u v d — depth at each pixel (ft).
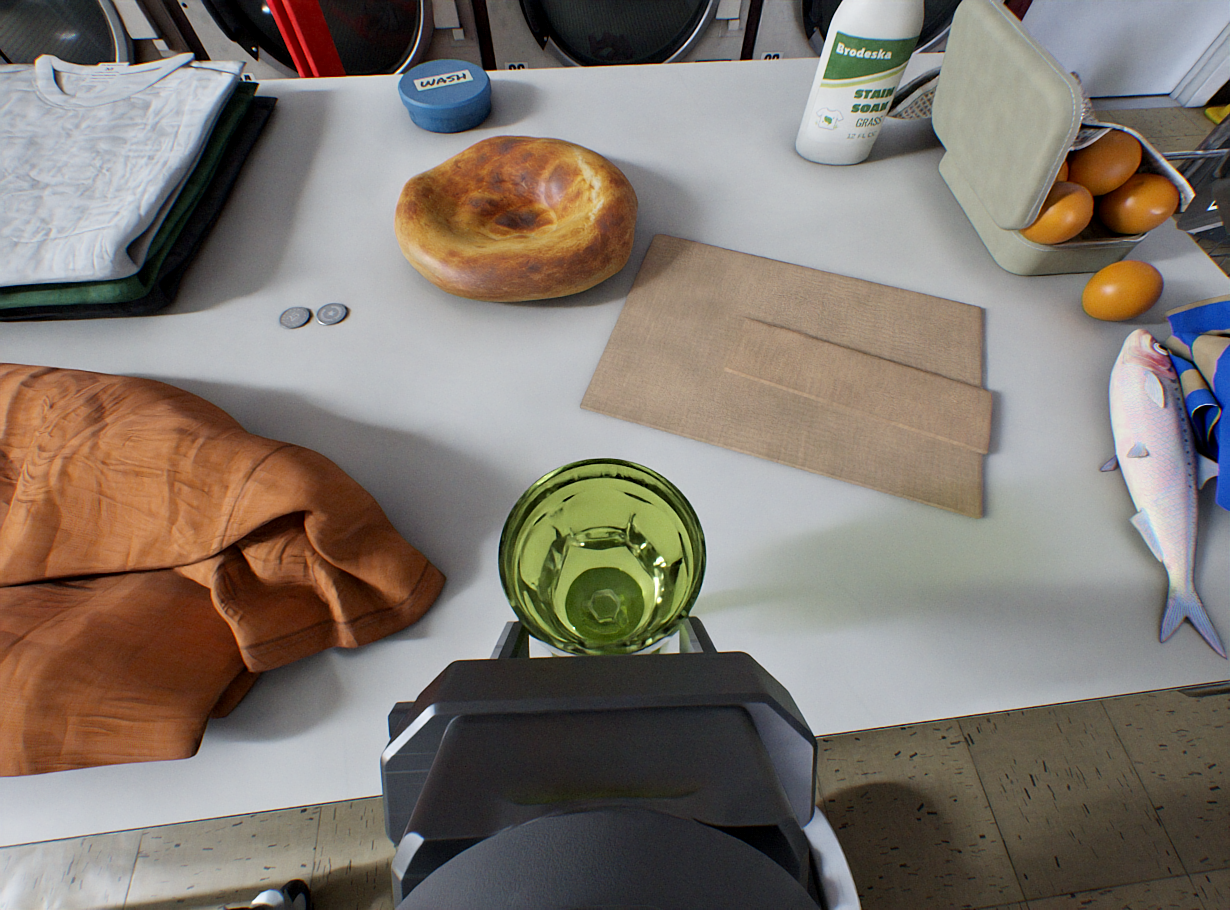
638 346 1.510
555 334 1.543
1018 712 3.667
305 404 1.411
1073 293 1.663
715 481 1.323
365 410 1.405
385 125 2.028
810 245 1.747
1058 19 6.570
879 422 1.401
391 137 1.992
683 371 1.470
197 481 1.063
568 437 1.377
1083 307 1.595
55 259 1.405
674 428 1.380
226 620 1.013
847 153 1.916
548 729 0.465
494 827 0.365
